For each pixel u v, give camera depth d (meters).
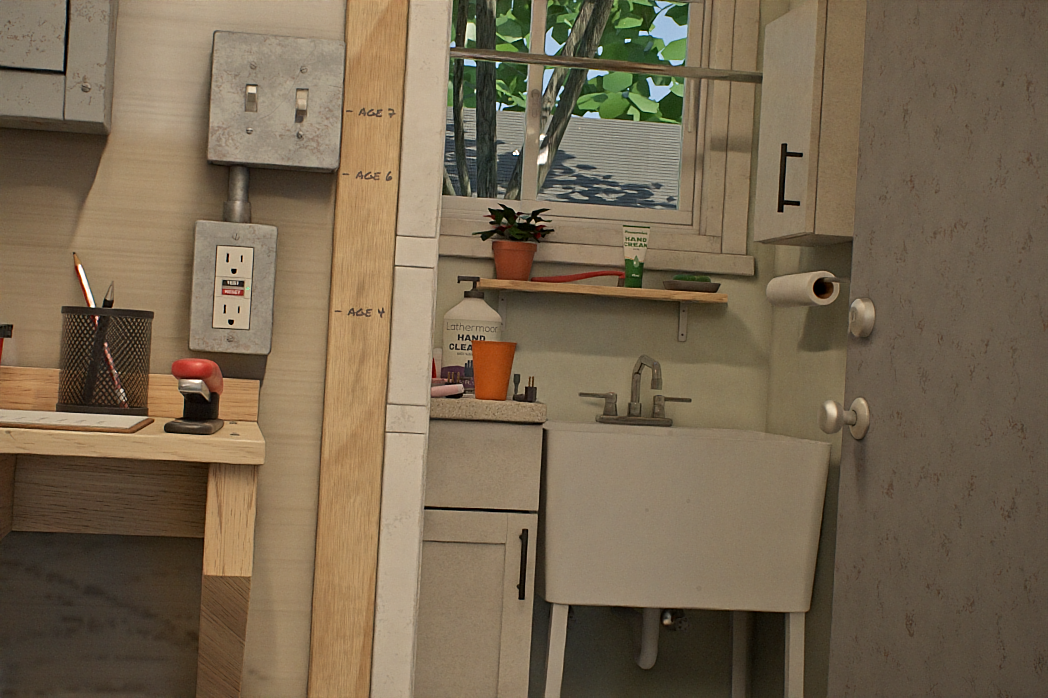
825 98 3.617
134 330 1.708
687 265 4.217
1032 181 2.469
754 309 4.264
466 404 3.549
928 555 2.690
